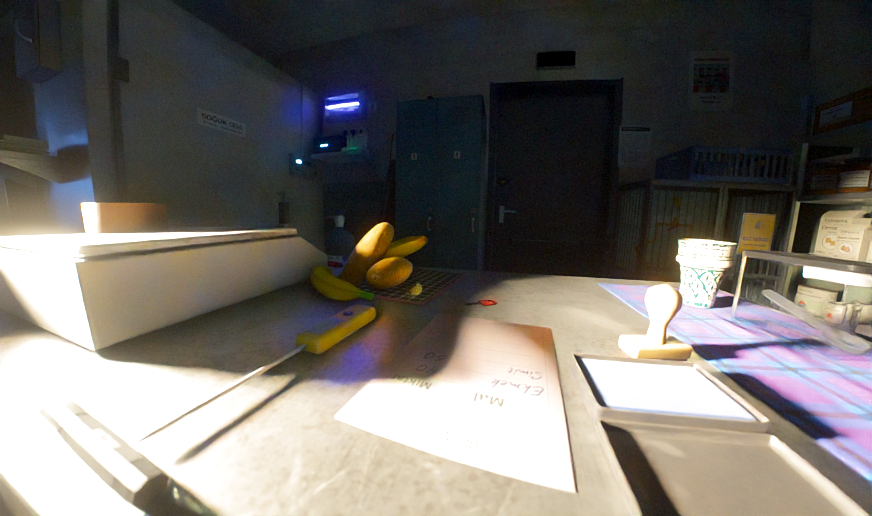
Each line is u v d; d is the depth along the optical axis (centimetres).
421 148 170.4
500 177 216.0
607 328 30.3
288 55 231.5
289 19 187.8
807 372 18.9
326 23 195.5
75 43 81.8
